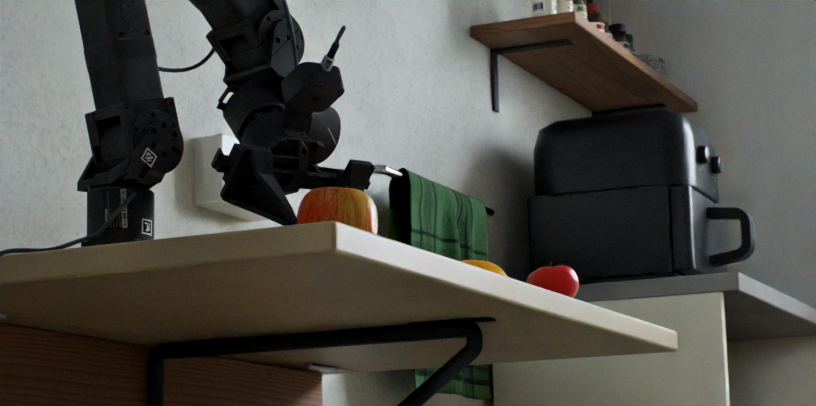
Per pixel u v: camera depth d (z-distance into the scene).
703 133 3.136
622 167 3.019
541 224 3.058
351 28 2.641
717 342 2.800
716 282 2.816
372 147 2.666
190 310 1.736
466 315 1.827
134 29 1.651
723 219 3.090
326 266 1.477
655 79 3.390
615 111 3.607
